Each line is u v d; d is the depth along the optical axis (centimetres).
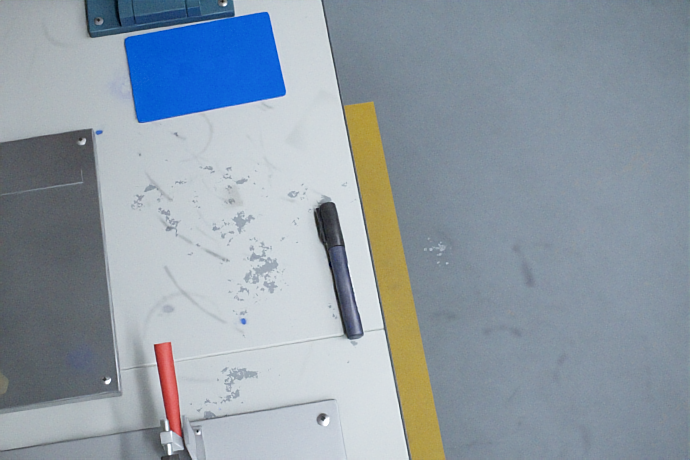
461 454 204.5
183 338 117.9
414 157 224.9
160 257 121.0
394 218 220.4
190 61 128.8
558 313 213.7
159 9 128.1
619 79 230.9
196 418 115.0
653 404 207.5
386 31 234.8
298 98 127.5
